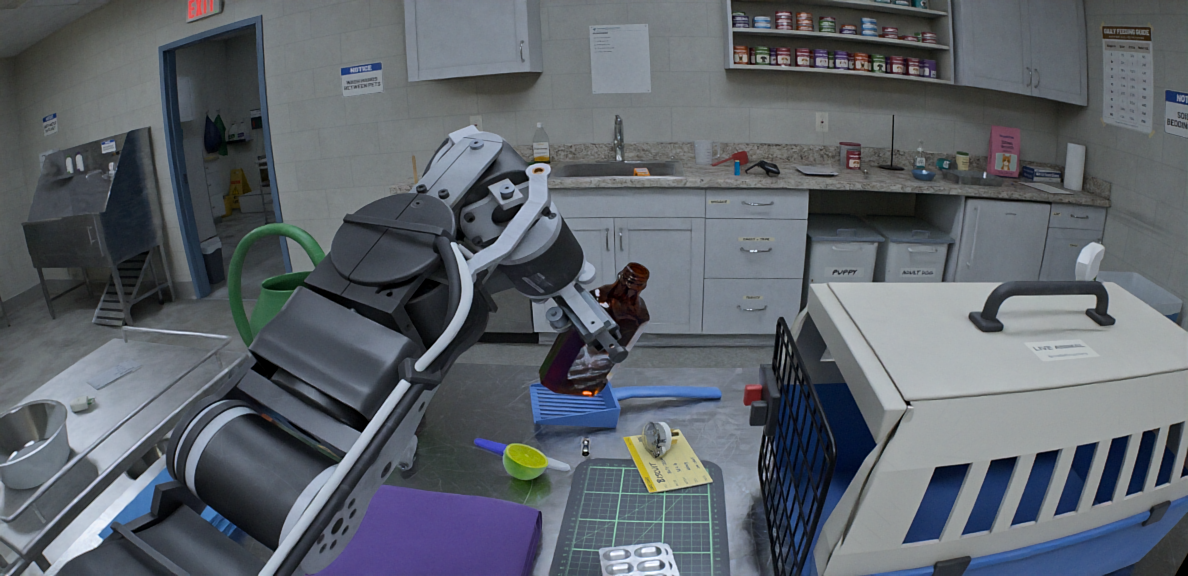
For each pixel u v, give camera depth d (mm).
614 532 585
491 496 653
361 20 2986
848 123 2895
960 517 325
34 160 3648
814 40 2746
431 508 574
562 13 2872
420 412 275
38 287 4007
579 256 408
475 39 2675
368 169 3323
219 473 205
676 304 2769
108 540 163
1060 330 394
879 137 2896
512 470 662
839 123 2903
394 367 245
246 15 3022
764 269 2644
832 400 626
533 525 558
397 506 575
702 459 706
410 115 3174
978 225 2404
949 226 2559
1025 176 2718
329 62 3099
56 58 3245
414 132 3209
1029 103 2650
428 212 283
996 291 407
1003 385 329
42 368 2637
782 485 498
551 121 3102
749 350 2839
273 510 201
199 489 207
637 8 2818
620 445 747
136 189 3308
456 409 844
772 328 2747
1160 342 340
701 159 3057
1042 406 317
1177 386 294
